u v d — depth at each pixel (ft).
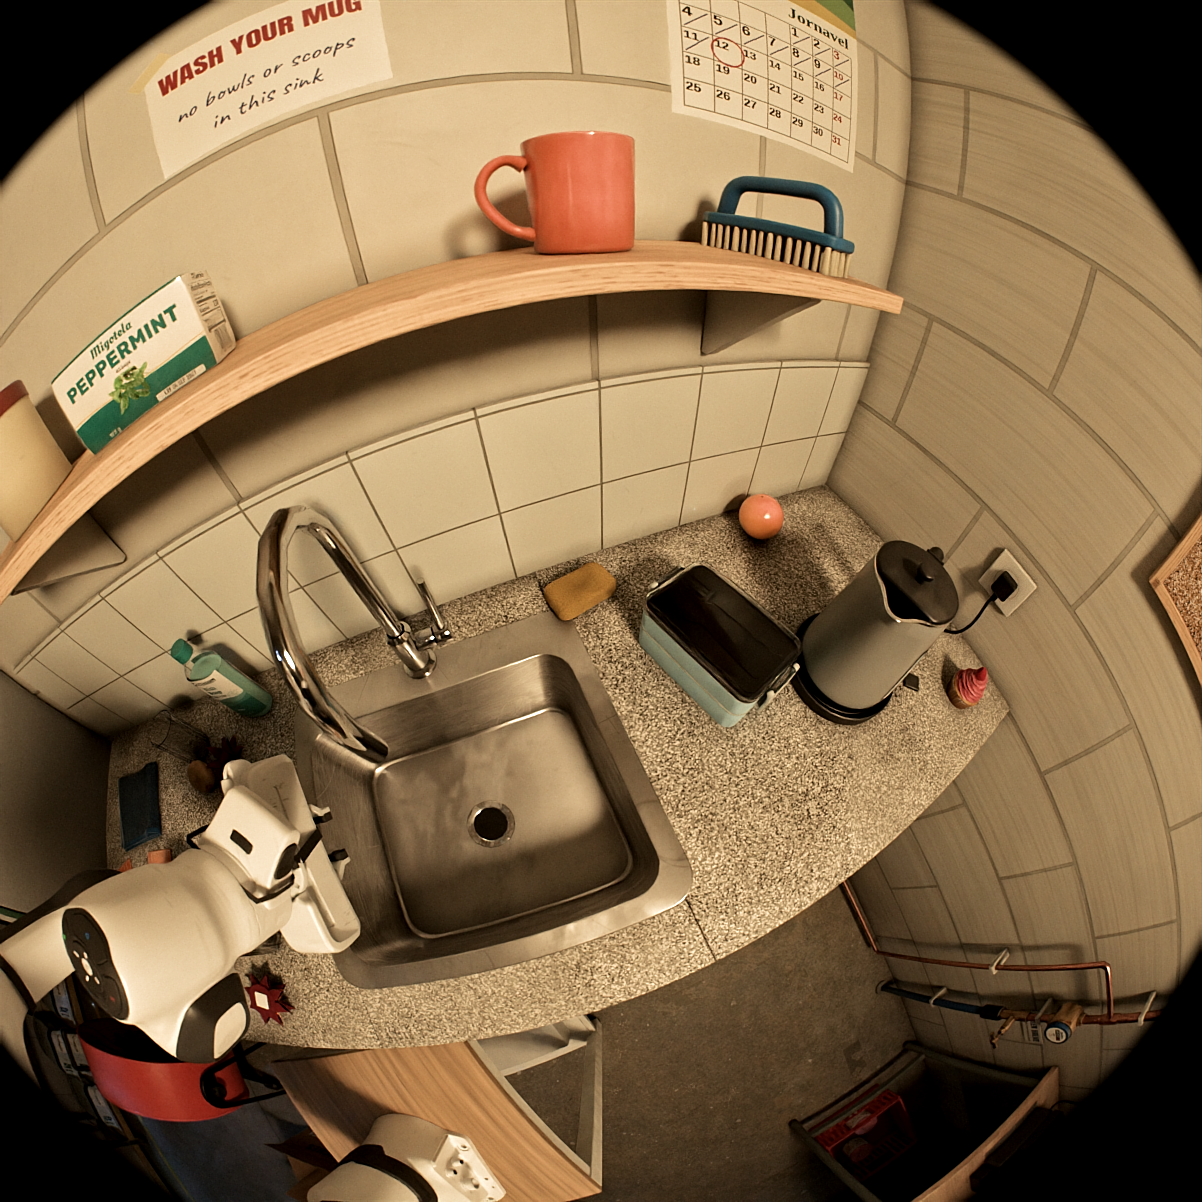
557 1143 0.712
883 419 1.808
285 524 0.792
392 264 0.847
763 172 0.798
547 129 0.609
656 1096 2.066
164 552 1.129
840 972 2.635
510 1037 2.159
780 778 1.458
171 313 0.416
